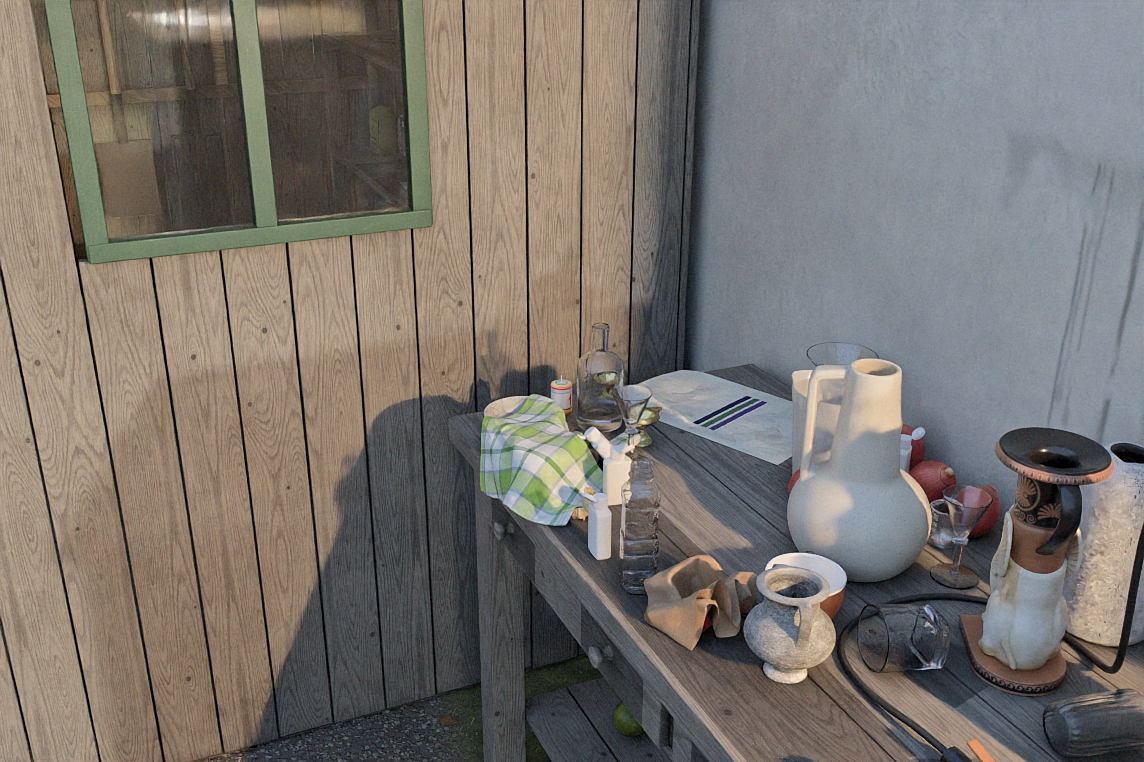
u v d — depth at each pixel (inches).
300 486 91.94
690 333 103.79
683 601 56.92
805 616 51.76
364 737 101.04
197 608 92.13
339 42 138.63
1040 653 53.86
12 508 83.06
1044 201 63.84
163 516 88.08
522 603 86.61
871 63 75.28
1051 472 49.70
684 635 57.28
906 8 71.44
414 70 82.89
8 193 75.30
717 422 81.90
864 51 75.73
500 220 90.58
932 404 75.15
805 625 51.90
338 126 151.30
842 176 79.97
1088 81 59.87
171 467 86.91
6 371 79.43
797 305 87.53
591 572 63.82
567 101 89.18
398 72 117.70
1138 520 54.54
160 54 165.59
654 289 98.96
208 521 89.63
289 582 94.73
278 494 91.40
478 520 84.66
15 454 81.75
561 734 88.77
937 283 72.86
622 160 93.11
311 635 97.48
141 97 165.35
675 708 54.73
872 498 60.92
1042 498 51.38
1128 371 60.48
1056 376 65.07
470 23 83.86
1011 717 52.65
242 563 92.18
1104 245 60.60
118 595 88.79
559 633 108.60
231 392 86.57
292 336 87.07
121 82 164.88
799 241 85.95
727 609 57.07
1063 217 62.80
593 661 63.19
